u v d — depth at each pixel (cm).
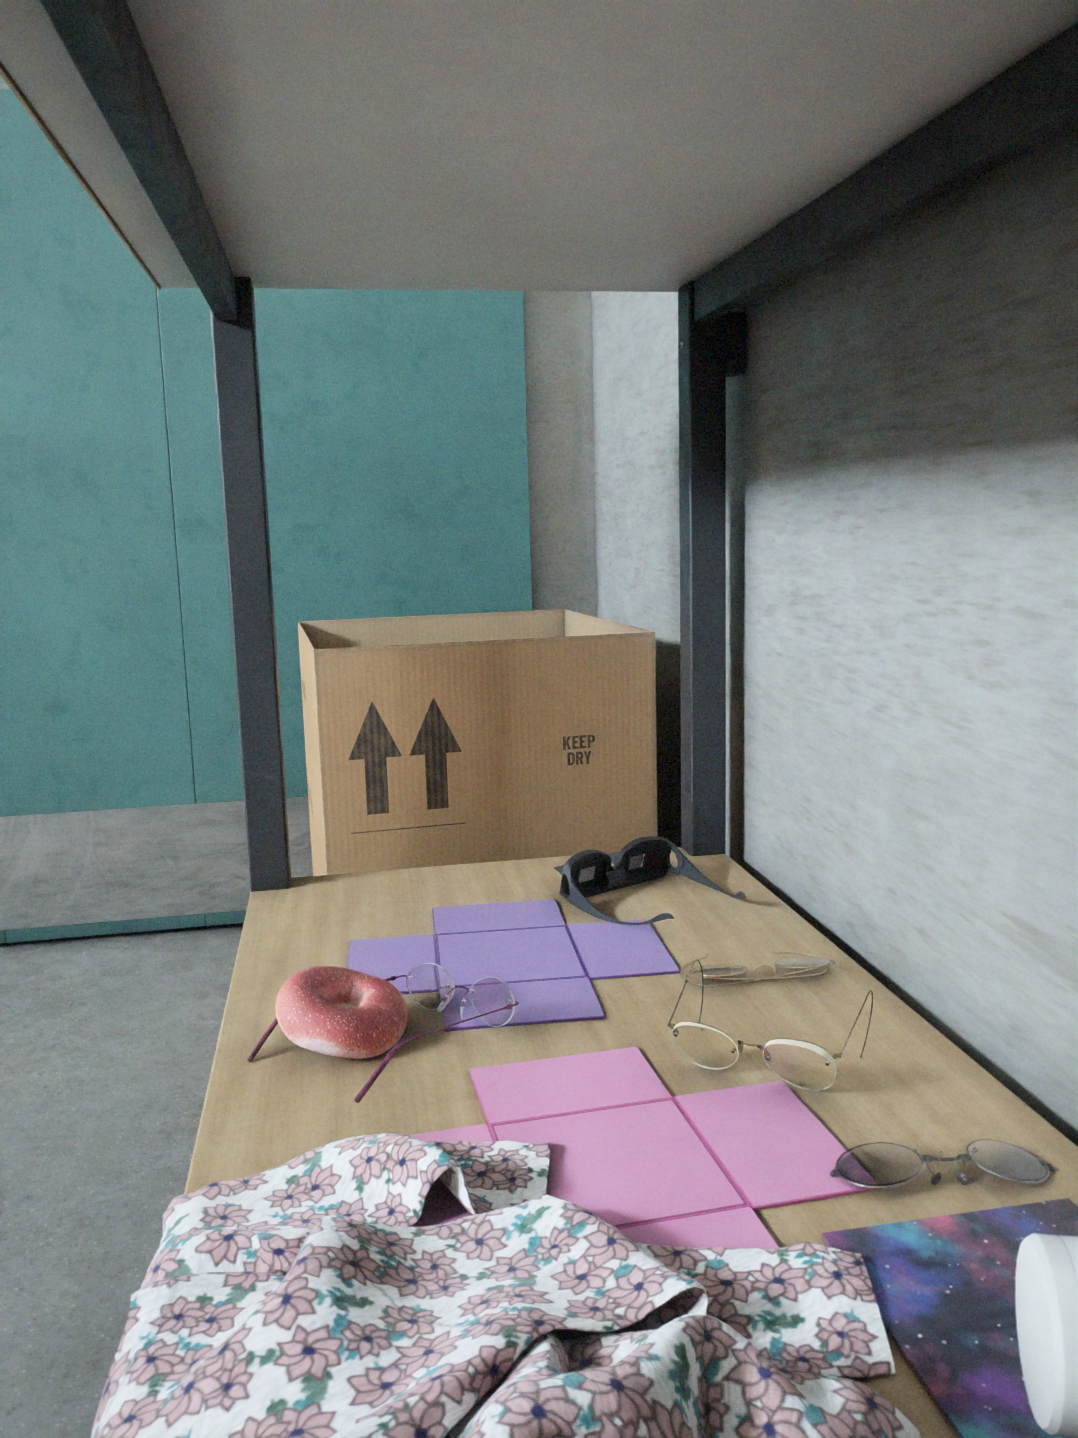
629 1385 39.7
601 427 182.2
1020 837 74.7
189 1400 46.1
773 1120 69.7
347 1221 56.5
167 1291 54.1
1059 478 68.7
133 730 176.2
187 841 180.2
